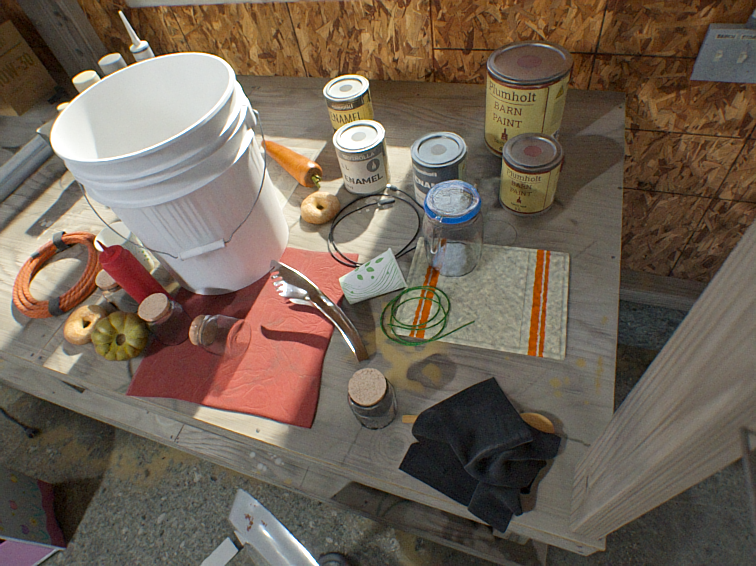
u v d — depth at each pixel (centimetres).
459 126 113.7
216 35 138.9
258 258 89.4
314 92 133.7
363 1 116.5
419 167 89.5
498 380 72.8
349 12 120.0
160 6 136.8
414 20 116.2
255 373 79.9
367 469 67.5
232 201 77.4
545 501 61.4
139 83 82.9
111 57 122.9
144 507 167.3
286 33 130.9
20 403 203.0
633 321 165.1
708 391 26.0
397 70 129.1
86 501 171.7
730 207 128.8
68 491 175.1
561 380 71.2
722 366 24.8
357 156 94.6
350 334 78.8
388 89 128.9
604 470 46.4
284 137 122.1
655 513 142.5
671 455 30.7
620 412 44.6
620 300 164.2
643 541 138.5
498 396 70.7
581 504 54.0
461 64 121.6
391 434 70.1
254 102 135.4
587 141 103.5
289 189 108.6
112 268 78.3
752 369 21.6
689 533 137.8
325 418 73.2
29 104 156.8
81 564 158.2
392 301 84.5
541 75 89.1
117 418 139.5
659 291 154.9
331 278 90.1
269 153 113.3
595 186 94.8
